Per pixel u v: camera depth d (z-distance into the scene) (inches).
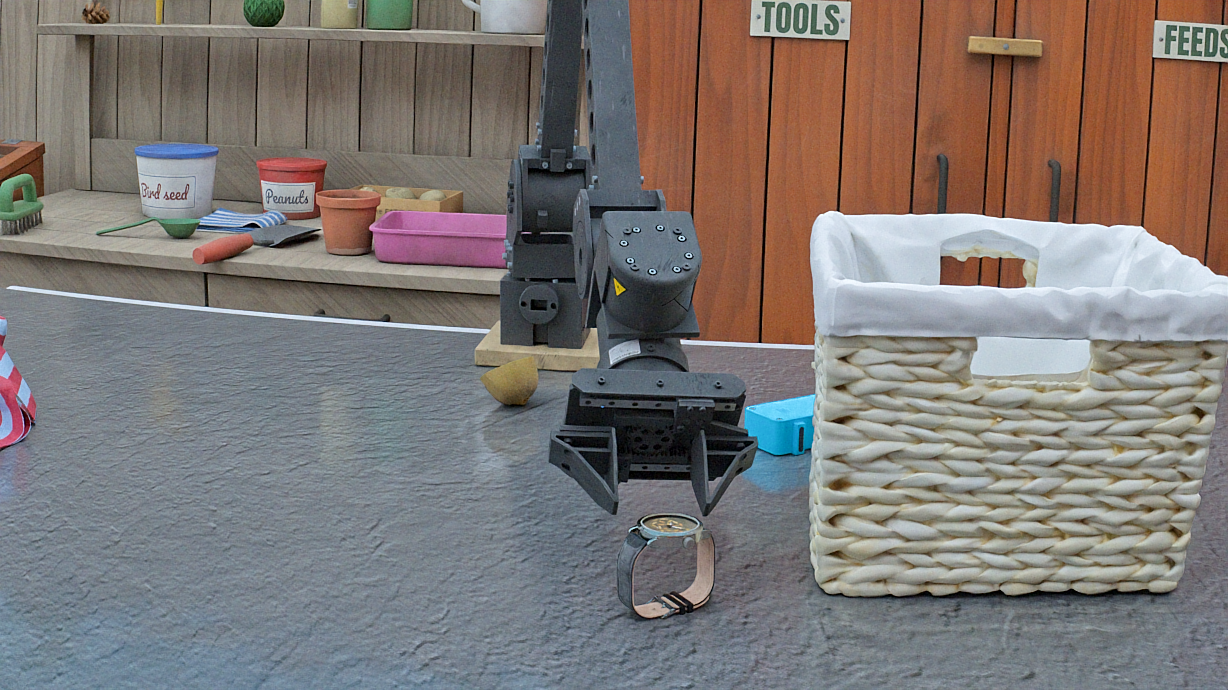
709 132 72.18
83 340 49.33
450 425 44.78
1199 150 73.72
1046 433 32.76
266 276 71.11
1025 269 42.04
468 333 57.71
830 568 33.23
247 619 28.03
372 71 92.82
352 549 33.23
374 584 31.25
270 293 71.93
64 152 91.90
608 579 33.34
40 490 32.99
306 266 71.29
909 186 73.03
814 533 33.88
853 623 31.74
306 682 25.59
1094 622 32.12
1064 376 33.11
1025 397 32.57
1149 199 73.84
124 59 91.49
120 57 91.44
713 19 71.59
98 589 27.72
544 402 48.50
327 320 58.13
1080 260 41.90
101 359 47.09
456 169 92.06
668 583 33.43
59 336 49.33
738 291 73.12
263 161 86.06
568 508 38.13
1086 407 32.67
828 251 35.80
